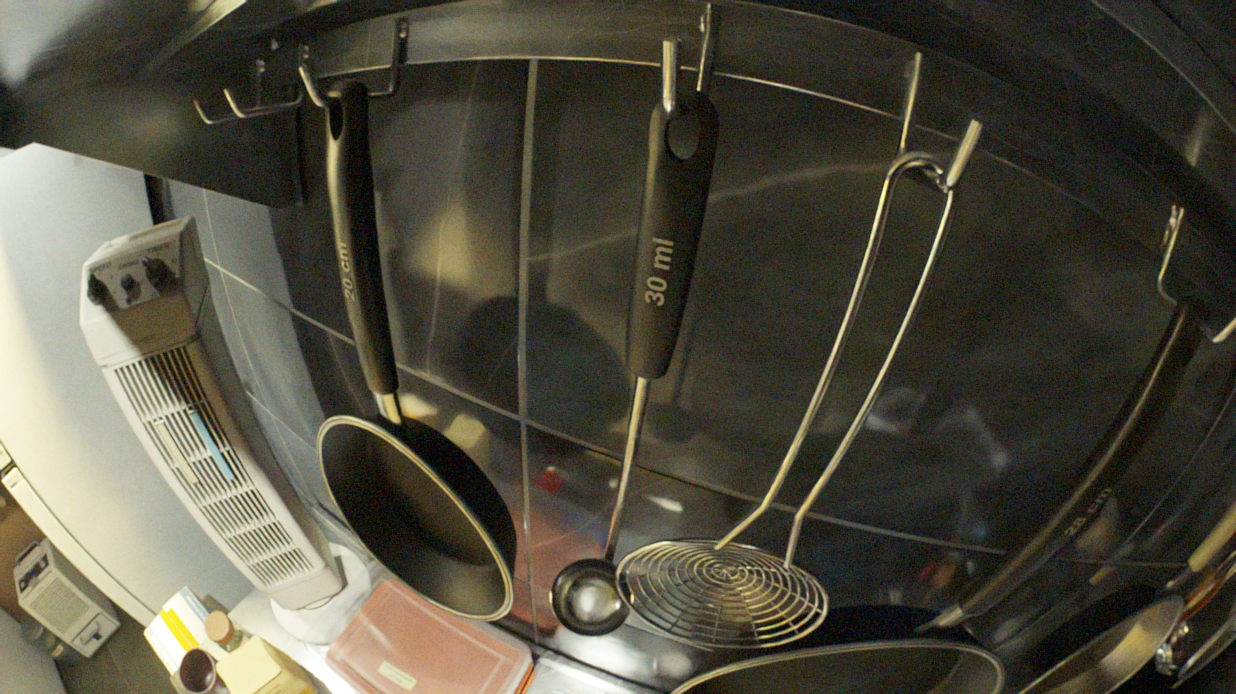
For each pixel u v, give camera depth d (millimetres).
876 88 108
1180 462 104
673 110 94
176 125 184
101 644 479
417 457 222
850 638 176
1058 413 159
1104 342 131
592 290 248
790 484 256
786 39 112
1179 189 62
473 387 329
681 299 140
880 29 119
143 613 482
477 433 356
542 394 302
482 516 230
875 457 224
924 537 234
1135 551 141
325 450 282
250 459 395
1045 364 156
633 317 149
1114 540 154
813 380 220
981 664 162
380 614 585
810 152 172
